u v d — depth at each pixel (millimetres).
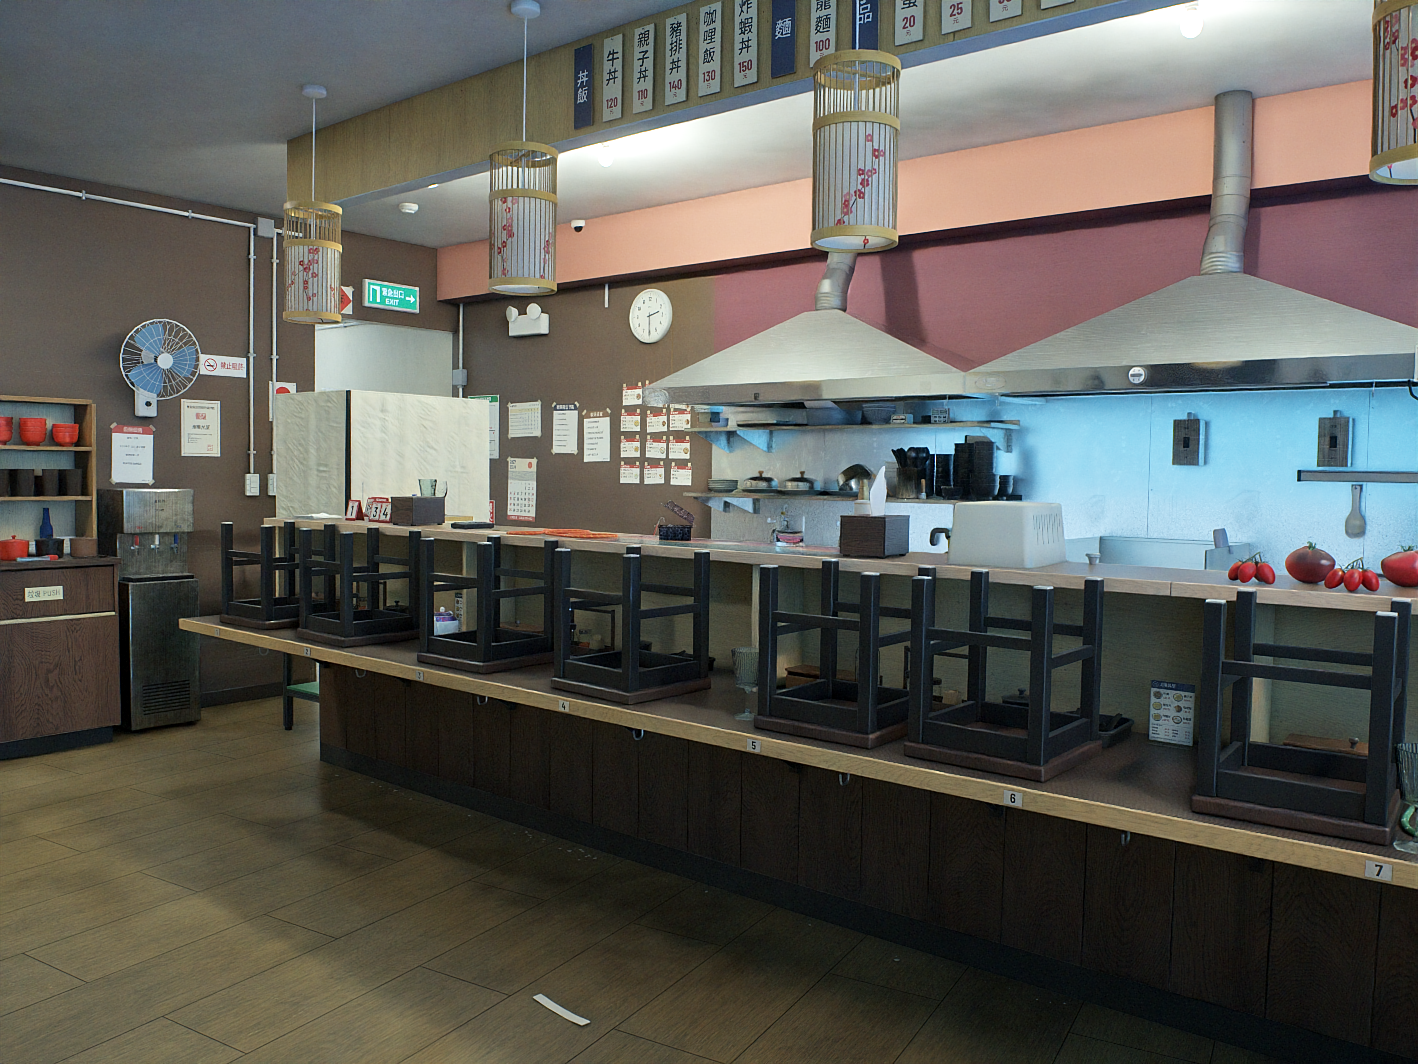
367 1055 2487
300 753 5142
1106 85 3980
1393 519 3968
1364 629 2376
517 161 3442
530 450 6895
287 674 5571
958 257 5033
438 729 4457
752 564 3428
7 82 4043
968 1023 2681
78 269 5463
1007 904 2923
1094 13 2587
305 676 6557
